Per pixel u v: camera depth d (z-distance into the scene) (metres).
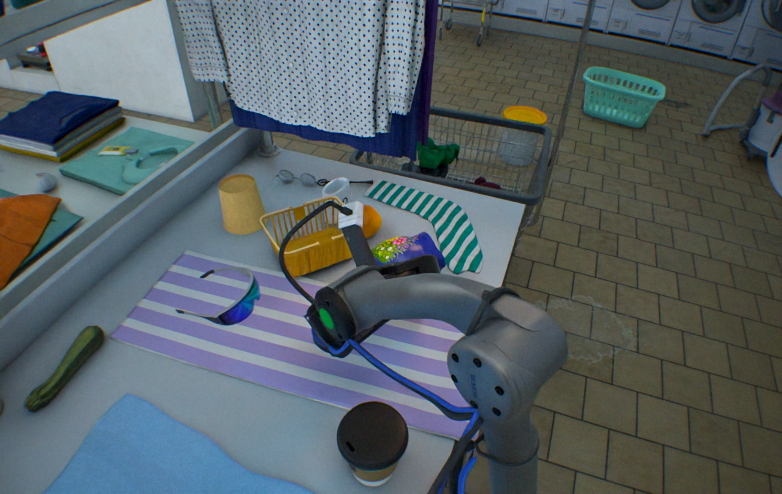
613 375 1.838
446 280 0.385
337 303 0.496
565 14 4.989
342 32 0.764
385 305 0.437
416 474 0.635
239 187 0.976
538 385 0.333
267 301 0.858
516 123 1.964
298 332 0.807
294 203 1.093
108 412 0.673
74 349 0.721
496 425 0.355
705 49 4.669
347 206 0.692
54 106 1.304
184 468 0.620
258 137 1.268
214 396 0.712
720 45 4.587
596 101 3.811
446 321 0.400
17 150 1.235
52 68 3.648
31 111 1.282
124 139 1.264
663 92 3.356
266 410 0.698
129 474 0.608
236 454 0.645
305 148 3.091
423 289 0.392
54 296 0.789
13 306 0.773
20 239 0.922
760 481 1.500
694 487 1.494
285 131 1.039
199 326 0.809
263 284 0.890
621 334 1.996
